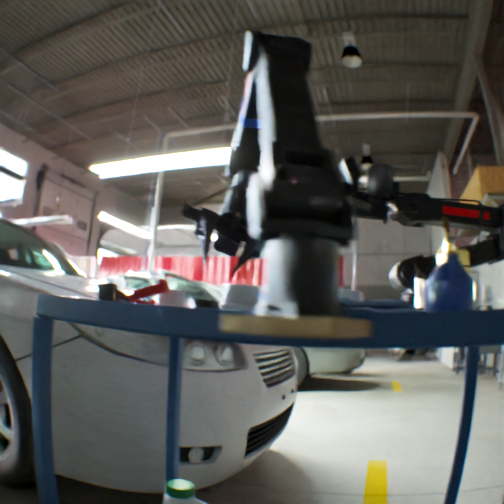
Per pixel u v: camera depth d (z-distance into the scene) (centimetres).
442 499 128.1
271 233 31.2
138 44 715.6
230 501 144.6
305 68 49.3
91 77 832.4
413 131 983.6
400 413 320.5
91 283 176.9
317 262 29.1
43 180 1201.2
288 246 29.7
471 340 30.5
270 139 36.7
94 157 1306.8
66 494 124.0
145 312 44.0
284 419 177.1
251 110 62.3
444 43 623.8
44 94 887.4
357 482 165.1
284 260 29.7
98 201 1521.2
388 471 176.3
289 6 597.9
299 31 663.8
